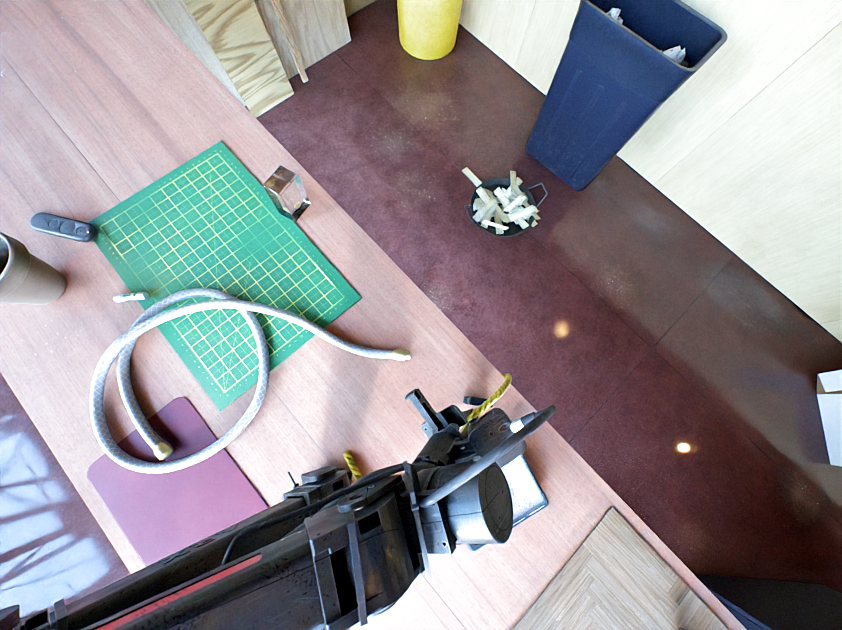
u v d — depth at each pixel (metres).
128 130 0.620
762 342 1.709
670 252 1.817
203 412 0.502
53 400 0.496
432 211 1.813
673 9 1.239
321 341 0.537
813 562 1.460
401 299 0.561
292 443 0.497
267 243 0.573
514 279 1.734
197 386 0.511
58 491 1.396
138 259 0.555
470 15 2.066
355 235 0.587
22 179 0.585
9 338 0.516
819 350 1.712
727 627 0.462
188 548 0.282
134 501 0.467
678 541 1.456
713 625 0.460
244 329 0.534
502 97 2.034
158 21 0.689
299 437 0.499
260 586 0.188
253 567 0.195
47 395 0.498
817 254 1.547
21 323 0.522
